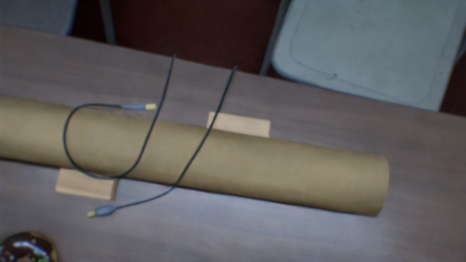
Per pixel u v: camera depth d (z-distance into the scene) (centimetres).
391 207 63.7
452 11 99.2
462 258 62.7
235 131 63.4
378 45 98.1
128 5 146.8
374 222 63.4
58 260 62.6
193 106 65.8
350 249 62.8
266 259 62.6
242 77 66.5
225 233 63.1
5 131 56.8
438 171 64.5
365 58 97.6
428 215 63.5
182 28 145.7
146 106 64.9
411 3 99.5
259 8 146.7
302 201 57.8
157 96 66.1
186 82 66.4
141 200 62.8
